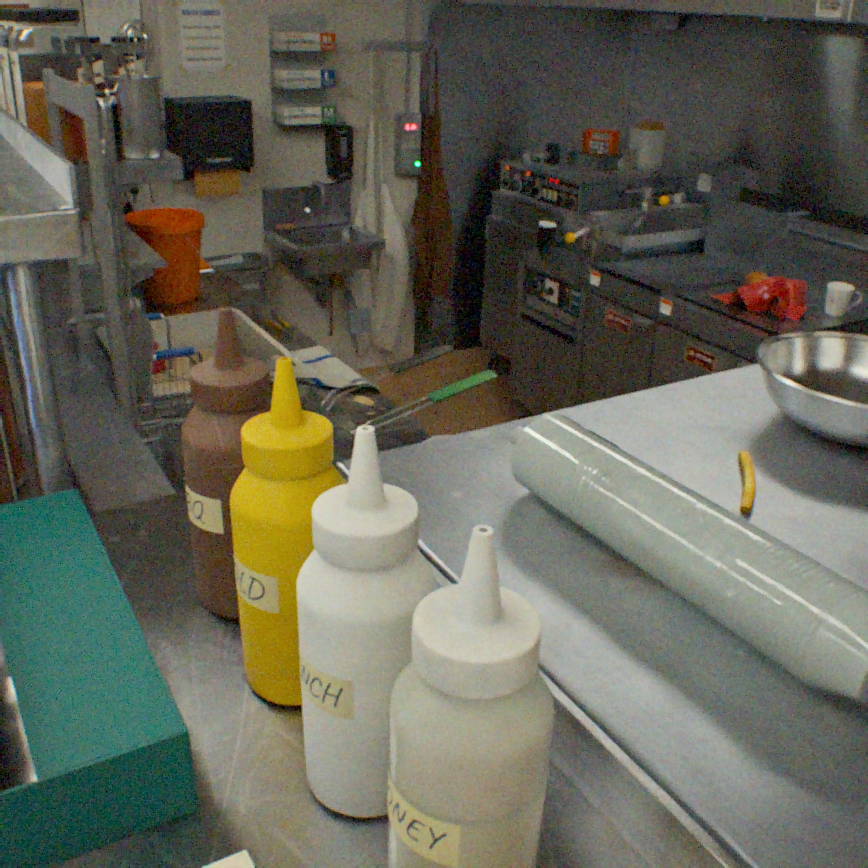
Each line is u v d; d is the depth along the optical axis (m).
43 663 0.428
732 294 3.200
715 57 4.306
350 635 0.365
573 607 0.567
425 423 4.322
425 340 4.801
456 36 4.197
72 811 0.377
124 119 1.632
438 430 4.257
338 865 0.391
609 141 4.257
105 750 0.380
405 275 4.465
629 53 4.743
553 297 3.782
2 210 0.592
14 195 0.636
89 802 0.380
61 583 0.487
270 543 0.432
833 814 0.422
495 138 4.529
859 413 0.728
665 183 4.253
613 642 0.537
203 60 3.657
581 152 4.390
